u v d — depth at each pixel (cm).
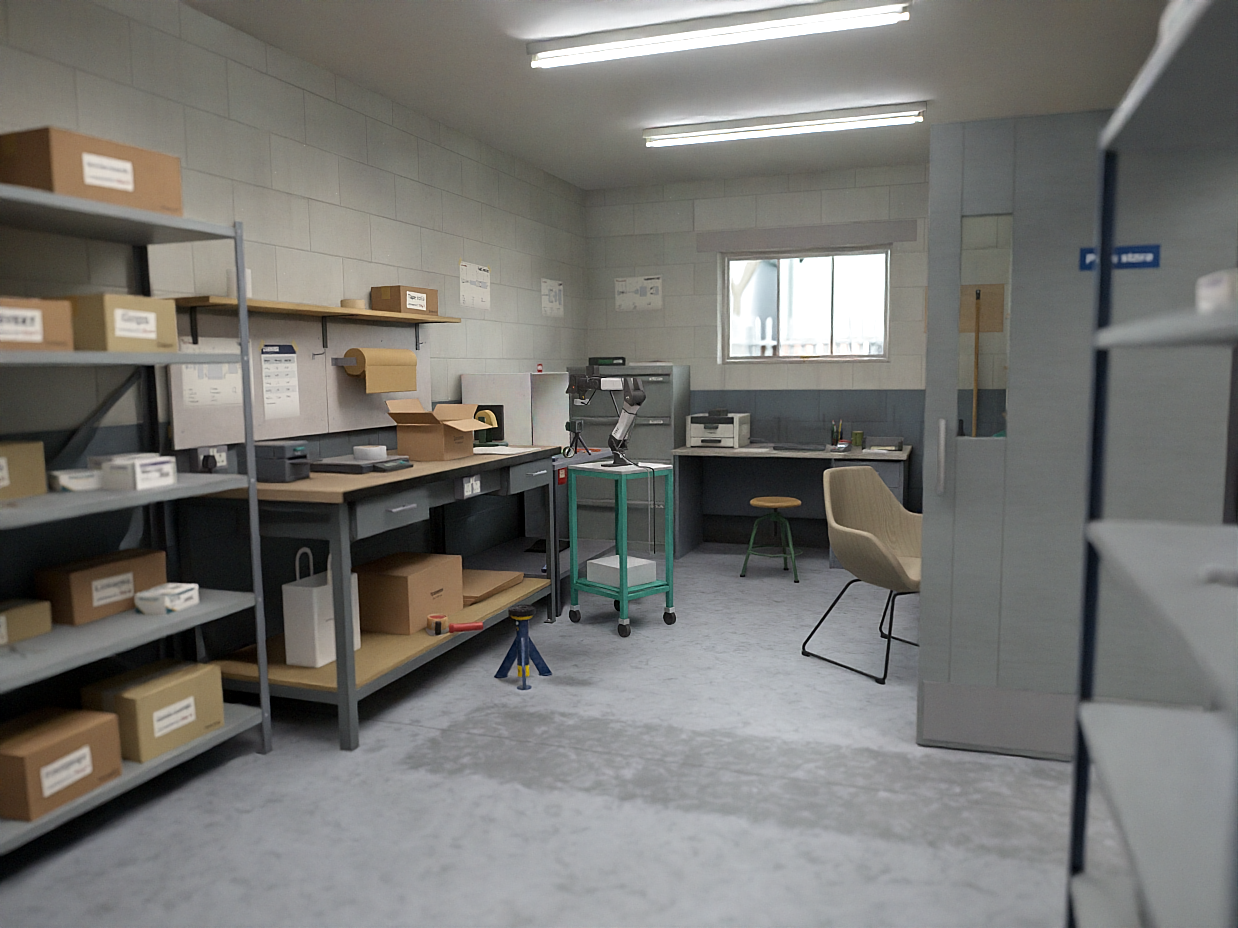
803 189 641.0
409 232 473.8
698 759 309.1
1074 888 202.3
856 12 337.1
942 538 307.0
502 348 574.2
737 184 655.8
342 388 419.9
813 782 290.7
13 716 278.2
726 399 675.3
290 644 342.2
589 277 700.5
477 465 389.9
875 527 424.3
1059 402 290.7
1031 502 296.6
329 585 344.2
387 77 419.9
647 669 402.2
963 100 467.1
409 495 345.1
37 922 219.4
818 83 437.1
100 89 300.7
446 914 222.2
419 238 482.7
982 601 304.9
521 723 342.5
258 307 347.9
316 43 374.5
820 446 604.1
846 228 633.9
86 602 278.4
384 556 460.7
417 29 361.0
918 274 621.9
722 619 480.3
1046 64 411.0
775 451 603.3
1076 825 208.5
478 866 243.7
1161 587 139.8
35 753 238.5
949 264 297.1
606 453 550.1
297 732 336.0
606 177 649.1
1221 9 113.8
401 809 276.0
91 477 276.5
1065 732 300.4
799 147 565.8
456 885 234.8
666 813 271.7
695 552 654.8
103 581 284.0
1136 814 152.4
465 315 530.0
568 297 668.9
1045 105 476.9
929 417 304.3
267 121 374.3
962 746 312.1
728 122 502.5
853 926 215.2
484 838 258.4
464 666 409.2
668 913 221.6
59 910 224.4
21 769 236.3
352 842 256.8
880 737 325.1
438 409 436.4
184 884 235.9
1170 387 279.8
